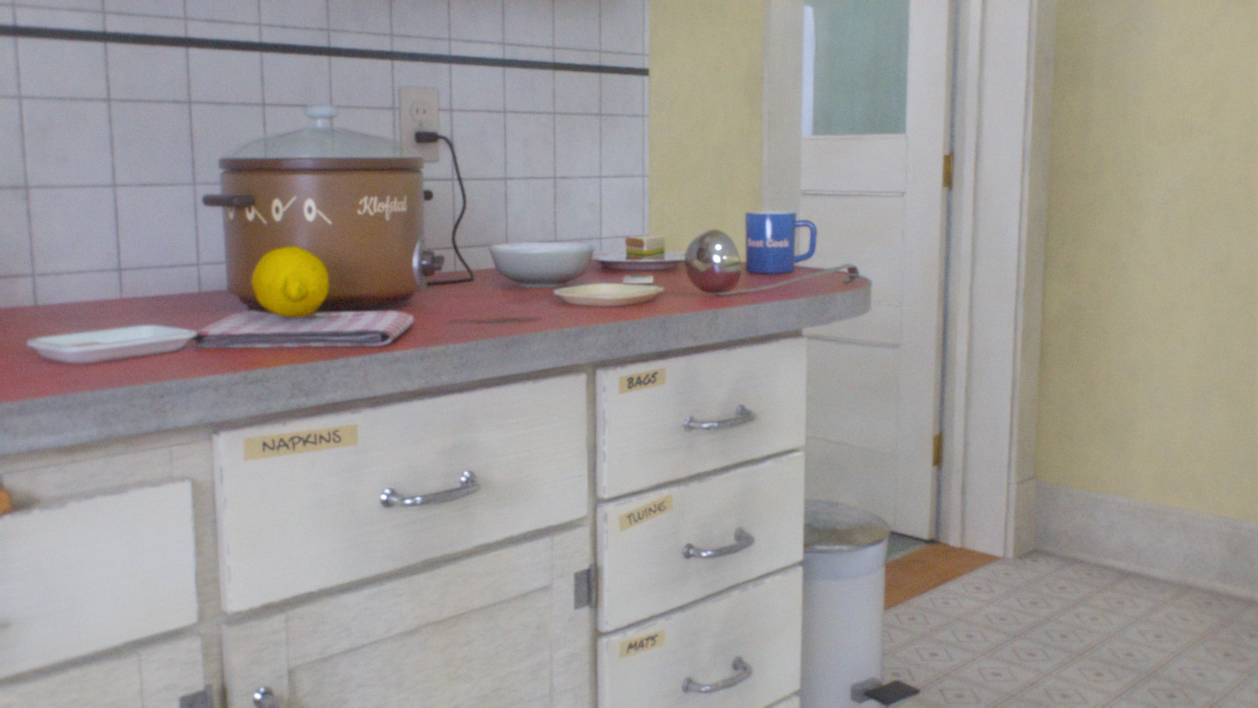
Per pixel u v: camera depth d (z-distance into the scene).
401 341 1.239
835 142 3.631
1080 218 3.338
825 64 3.865
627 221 2.262
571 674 1.407
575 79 2.138
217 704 1.122
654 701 1.513
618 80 2.209
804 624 2.227
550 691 1.396
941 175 3.397
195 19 1.656
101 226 1.598
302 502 1.139
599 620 1.446
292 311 1.266
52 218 1.554
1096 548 3.388
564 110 2.128
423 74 1.919
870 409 3.659
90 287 1.596
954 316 3.460
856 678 2.257
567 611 1.392
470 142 1.995
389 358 1.159
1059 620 2.967
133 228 1.627
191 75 1.660
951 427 3.505
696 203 2.399
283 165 1.399
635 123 2.250
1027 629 2.912
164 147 1.645
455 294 1.661
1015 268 3.315
